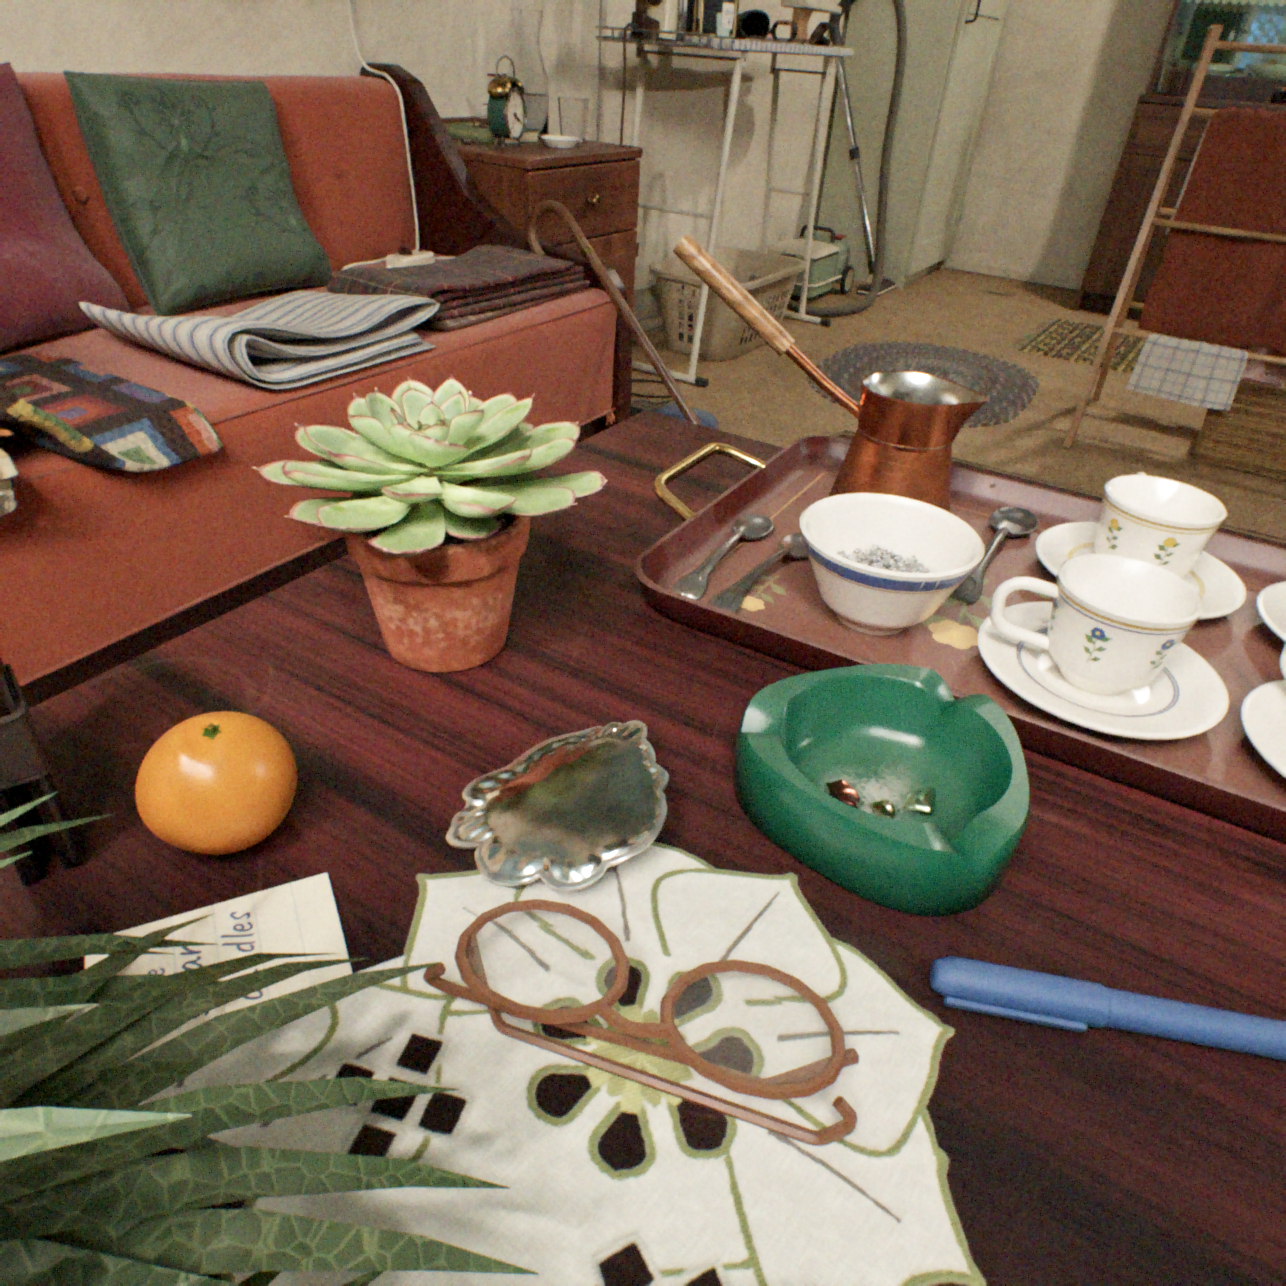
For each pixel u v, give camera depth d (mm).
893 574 422
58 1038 171
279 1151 167
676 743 396
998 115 4074
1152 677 414
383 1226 230
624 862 336
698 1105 262
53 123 1333
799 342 3172
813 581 514
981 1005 287
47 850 325
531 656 444
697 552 532
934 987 292
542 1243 229
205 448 1092
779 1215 238
